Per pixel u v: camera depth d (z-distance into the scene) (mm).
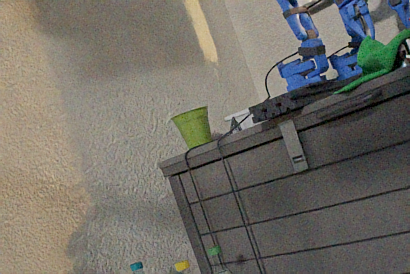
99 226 1698
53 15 1765
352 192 1368
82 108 1756
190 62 2058
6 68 1630
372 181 1321
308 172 1451
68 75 1752
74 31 1799
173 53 2021
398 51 1254
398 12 1564
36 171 1618
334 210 1417
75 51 1786
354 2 1338
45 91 1692
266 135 1501
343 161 1371
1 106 1596
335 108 1280
